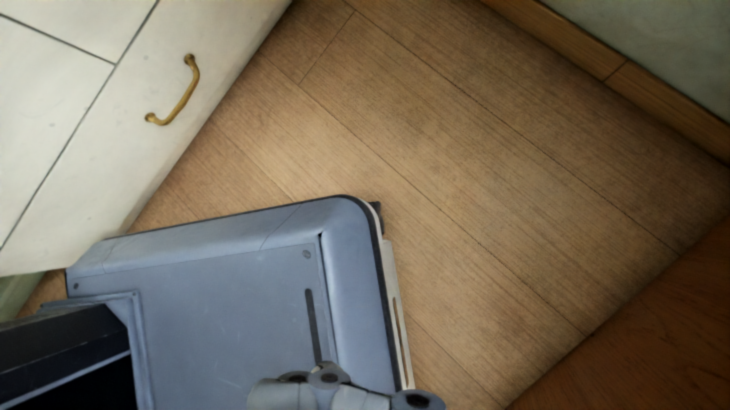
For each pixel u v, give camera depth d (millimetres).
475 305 633
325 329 438
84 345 447
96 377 454
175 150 798
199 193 809
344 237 463
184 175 822
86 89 509
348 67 707
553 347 596
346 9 709
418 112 665
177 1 517
